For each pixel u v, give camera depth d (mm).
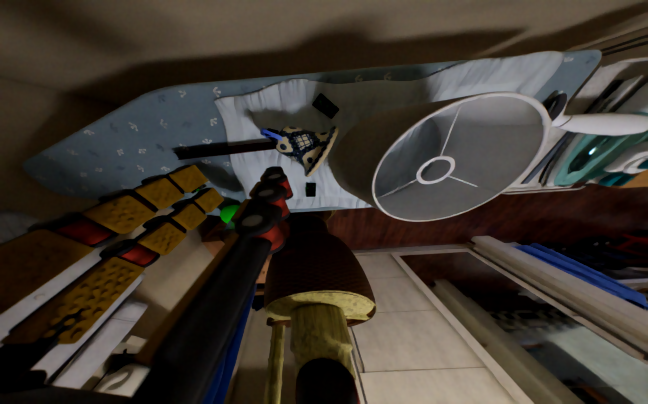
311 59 404
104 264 70
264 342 1489
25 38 267
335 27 296
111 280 71
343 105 305
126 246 78
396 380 855
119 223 73
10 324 267
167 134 331
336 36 322
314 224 841
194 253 968
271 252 63
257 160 370
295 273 461
